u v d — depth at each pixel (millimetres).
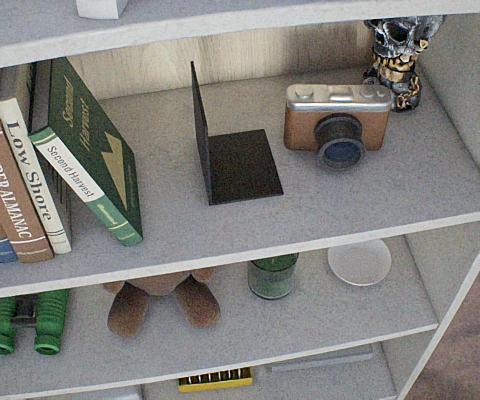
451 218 719
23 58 426
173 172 764
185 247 695
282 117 823
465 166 767
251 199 735
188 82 858
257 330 959
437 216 718
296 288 1006
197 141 775
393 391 1216
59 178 681
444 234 900
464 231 831
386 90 735
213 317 933
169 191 746
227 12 433
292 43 837
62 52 430
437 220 716
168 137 802
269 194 736
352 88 737
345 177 757
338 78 873
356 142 712
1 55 420
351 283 982
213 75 857
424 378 2077
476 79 730
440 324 956
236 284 1012
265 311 980
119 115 829
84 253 691
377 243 1035
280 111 830
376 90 735
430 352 1044
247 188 742
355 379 1236
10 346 907
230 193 737
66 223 685
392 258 1039
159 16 431
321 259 1040
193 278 956
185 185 751
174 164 772
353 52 868
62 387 898
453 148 787
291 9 439
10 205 601
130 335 923
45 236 656
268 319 971
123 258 686
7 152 548
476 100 740
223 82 868
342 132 715
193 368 920
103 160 652
